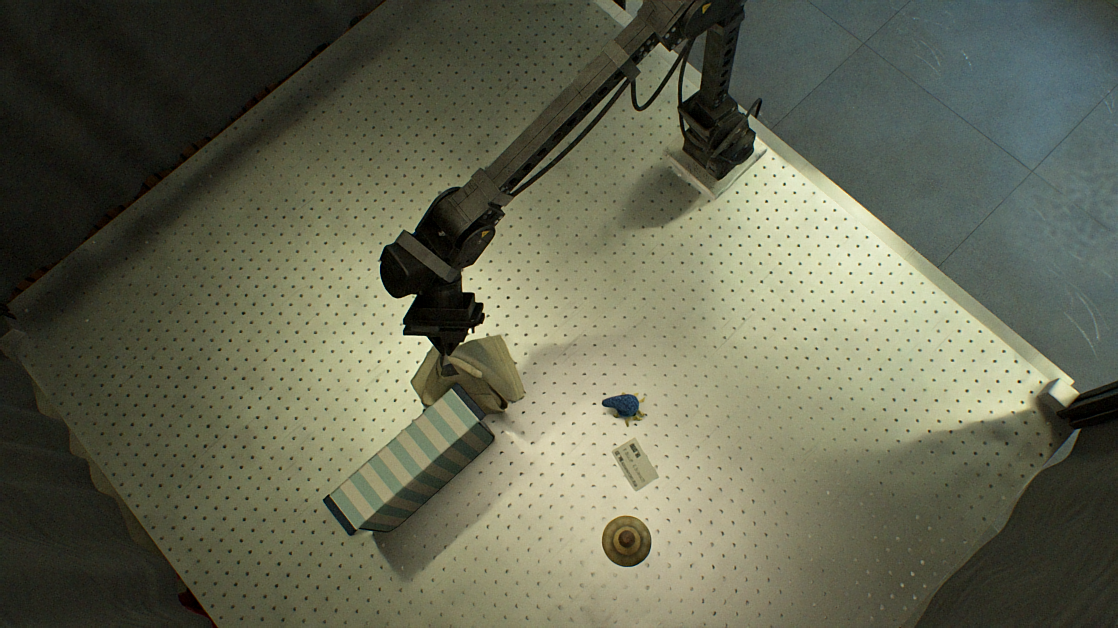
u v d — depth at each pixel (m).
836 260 1.421
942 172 2.390
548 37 1.594
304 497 1.355
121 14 1.255
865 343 1.373
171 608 1.276
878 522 1.286
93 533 1.258
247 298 1.469
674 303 1.416
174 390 1.425
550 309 1.426
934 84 2.478
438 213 1.020
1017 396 1.331
